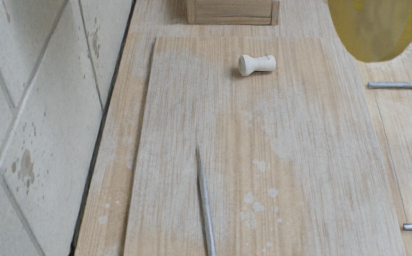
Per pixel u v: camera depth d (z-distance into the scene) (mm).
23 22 384
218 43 704
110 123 620
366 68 678
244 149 569
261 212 511
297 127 590
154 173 550
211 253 472
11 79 366
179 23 761
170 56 688
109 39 679
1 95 350
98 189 551
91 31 586
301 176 540
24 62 390
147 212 515
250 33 739
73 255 537
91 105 597
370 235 486
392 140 587
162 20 768
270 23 750
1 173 356
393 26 223
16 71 375
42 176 436
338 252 475
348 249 477
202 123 599
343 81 643
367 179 534
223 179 541
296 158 558
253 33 738
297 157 559
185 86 645
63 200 495
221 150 569
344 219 501
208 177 544
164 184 539
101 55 638
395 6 219
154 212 515
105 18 652
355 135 578
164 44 707
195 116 607
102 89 648
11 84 367
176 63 677
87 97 578
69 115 512
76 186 540
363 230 490
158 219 509
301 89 635
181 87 644
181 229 500
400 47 227
